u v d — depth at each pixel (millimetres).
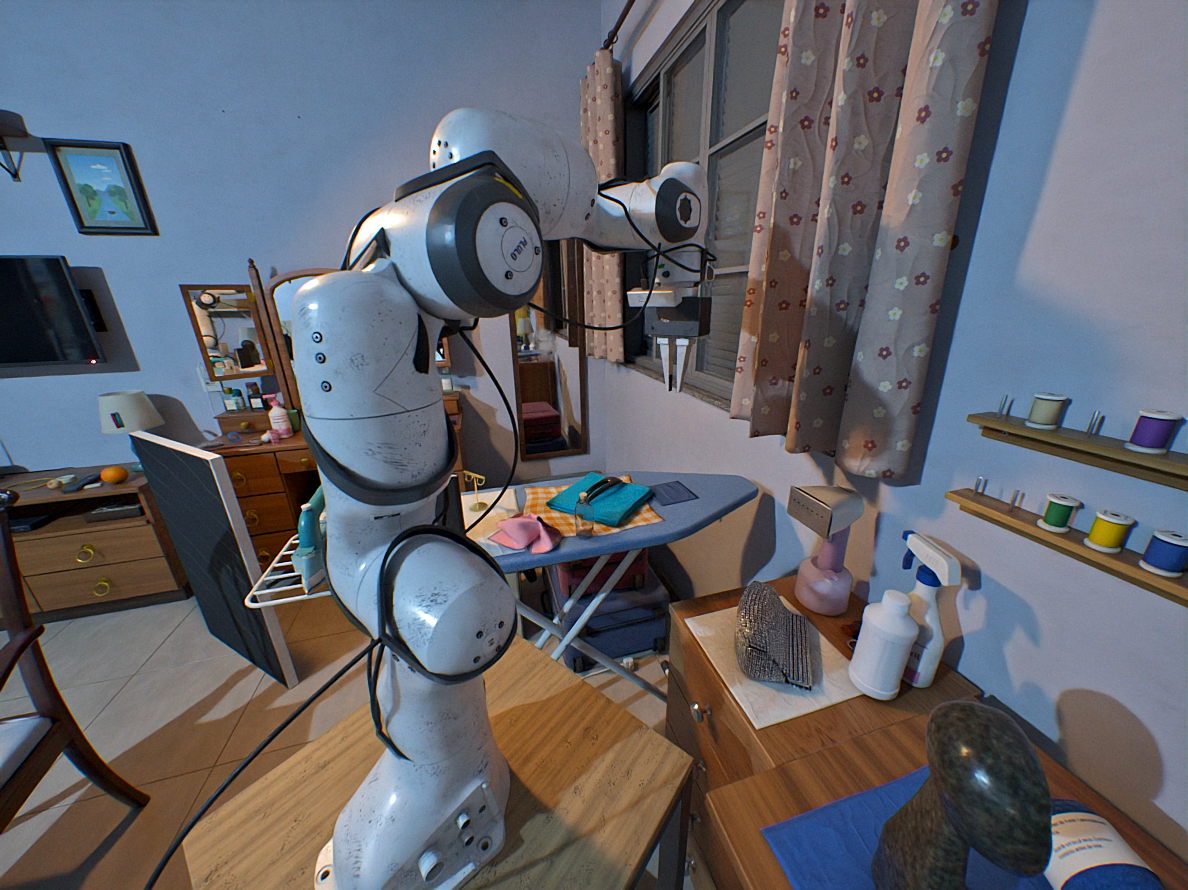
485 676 708
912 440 699
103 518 1805
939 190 583
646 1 1555
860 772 535
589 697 667
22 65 1563
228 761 1287
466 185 311
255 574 1370
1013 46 568
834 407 830
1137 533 506
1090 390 532
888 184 620
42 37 1555
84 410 1932
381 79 1857
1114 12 480
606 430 2688
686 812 599
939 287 623
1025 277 582
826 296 748
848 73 641
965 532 692
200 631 1800
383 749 596
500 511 999
